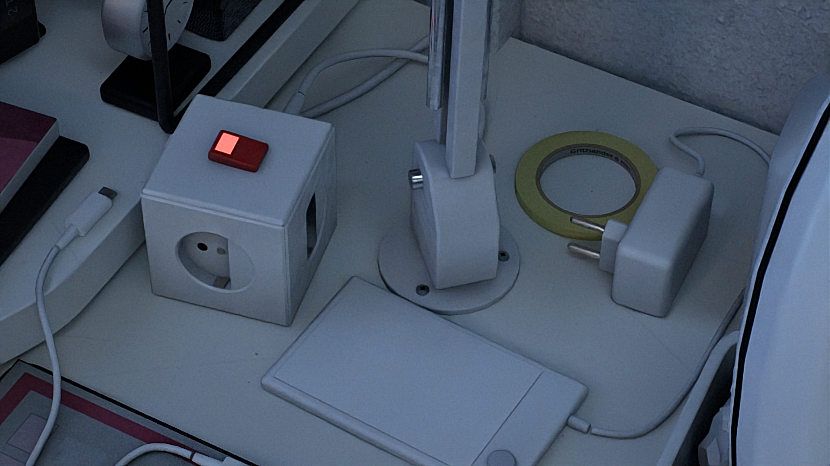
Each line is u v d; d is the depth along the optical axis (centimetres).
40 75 108.1
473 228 98.5
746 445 31.8
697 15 110.2
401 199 107.4
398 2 118.3
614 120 111.8
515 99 112.8
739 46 110.1
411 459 95.1
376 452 96.0
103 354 99.9
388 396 97.3
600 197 107.7
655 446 96.5
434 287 102.5
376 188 107.9
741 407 32.0
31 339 98.7
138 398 98.0
